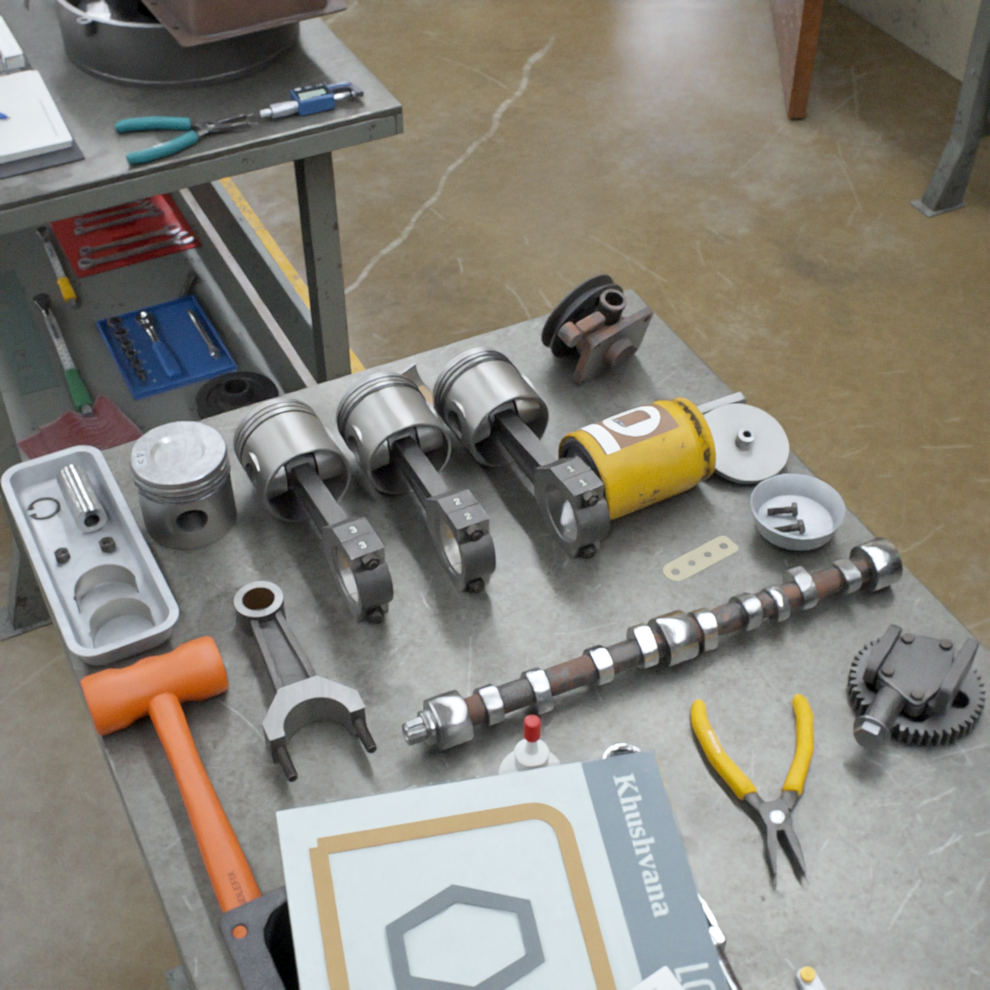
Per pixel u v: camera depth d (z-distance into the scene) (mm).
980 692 1263
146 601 1366
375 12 4166
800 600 1330
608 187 3477
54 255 2830
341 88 2064
